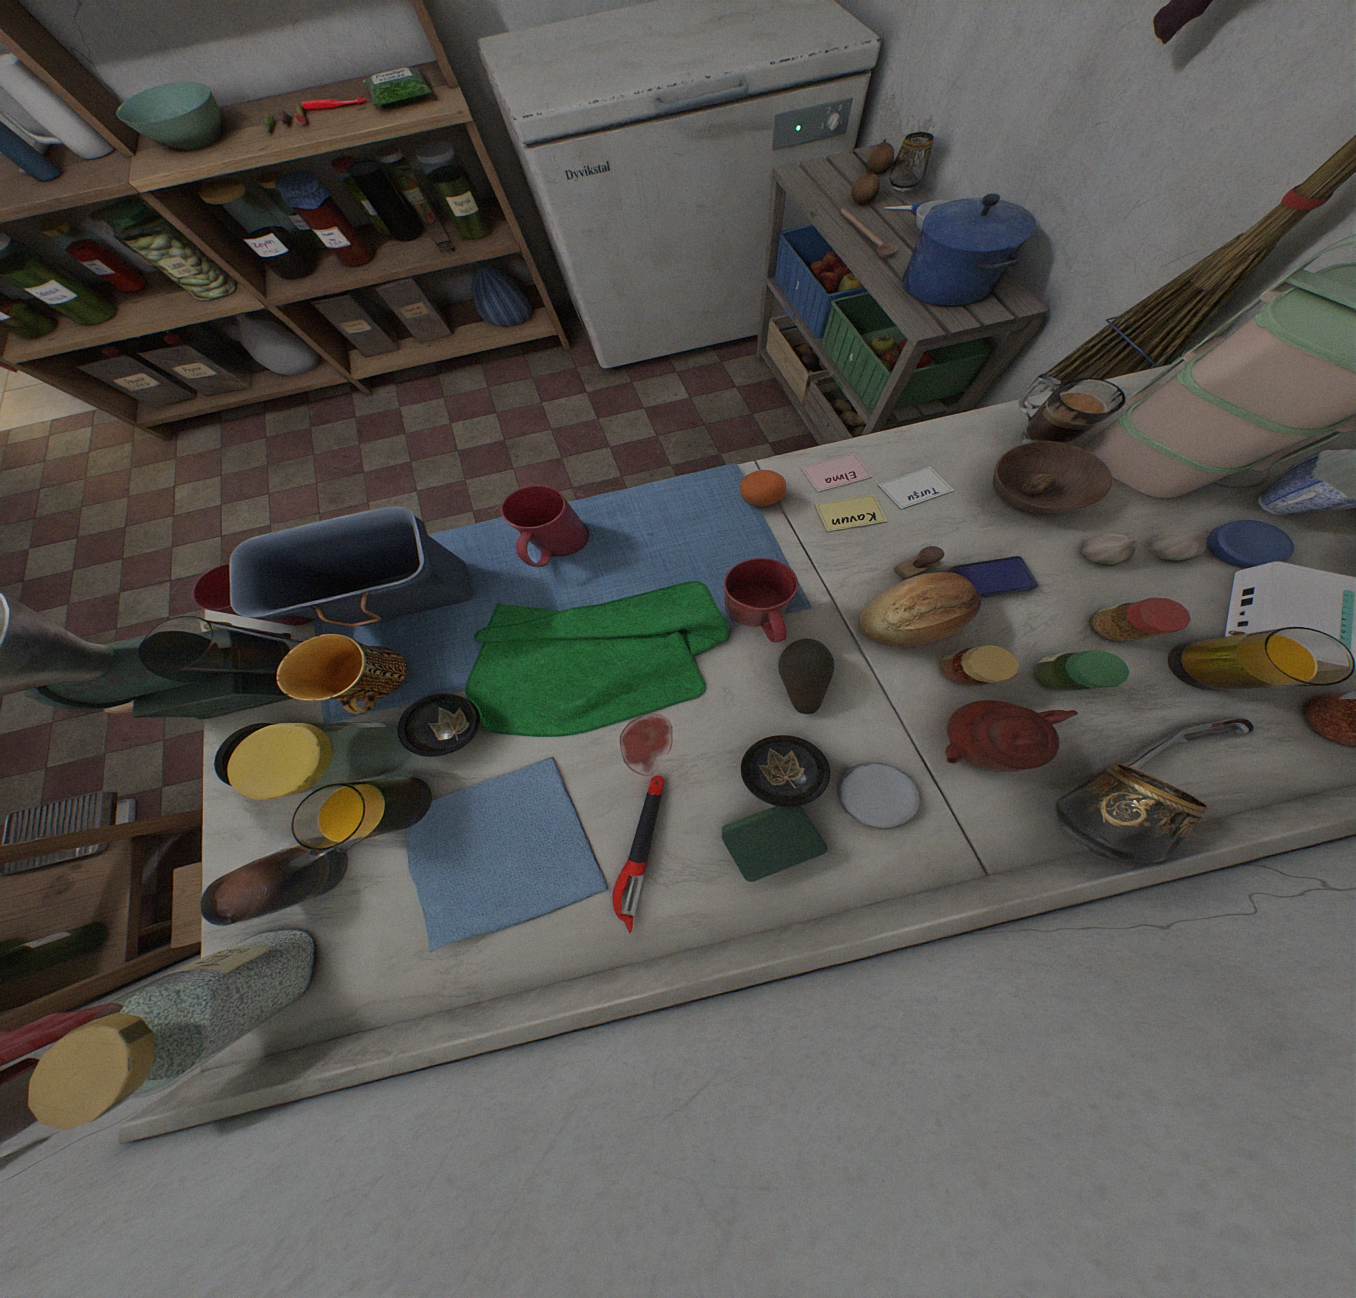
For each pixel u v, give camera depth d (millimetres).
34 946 802
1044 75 819
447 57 1253
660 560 597
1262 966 284
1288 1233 166
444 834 494
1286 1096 210
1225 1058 234
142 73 1161
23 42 993
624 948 448
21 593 1670
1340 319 395
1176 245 742
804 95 1124
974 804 472
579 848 480
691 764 505
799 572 579
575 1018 384
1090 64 754
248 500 1751
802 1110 262
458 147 1437
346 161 1354
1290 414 430
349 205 1514
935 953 374
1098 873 404
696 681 536
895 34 1055
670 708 529
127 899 907
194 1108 380
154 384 1706
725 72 1051
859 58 1079
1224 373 441
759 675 535
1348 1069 215
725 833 450
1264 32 583
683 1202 227
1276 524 558
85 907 907
